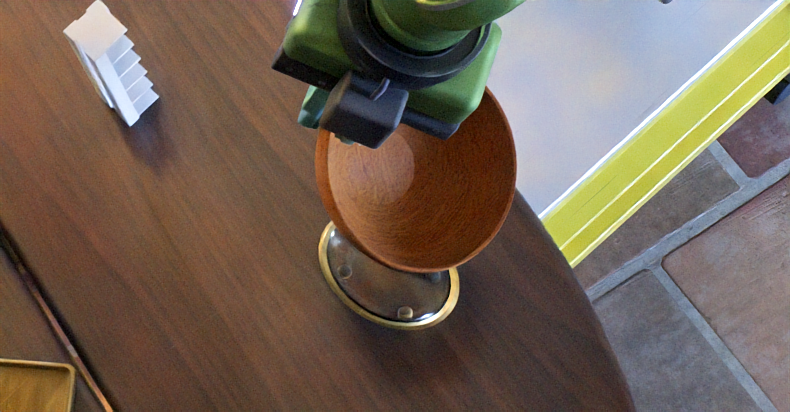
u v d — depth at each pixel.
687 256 1.802
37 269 1.169
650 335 1.783
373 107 0.811
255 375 1.119
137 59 1.120
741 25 1.302
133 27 1.214
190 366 1.129
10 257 1.183
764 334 1.763
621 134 1.291
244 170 1.166
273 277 1.138
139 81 1.170
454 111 0.818
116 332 1.145
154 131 1.186
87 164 1.187
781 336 1.760
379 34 0.788
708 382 1.758
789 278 1.777
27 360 1.150
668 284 1.797
